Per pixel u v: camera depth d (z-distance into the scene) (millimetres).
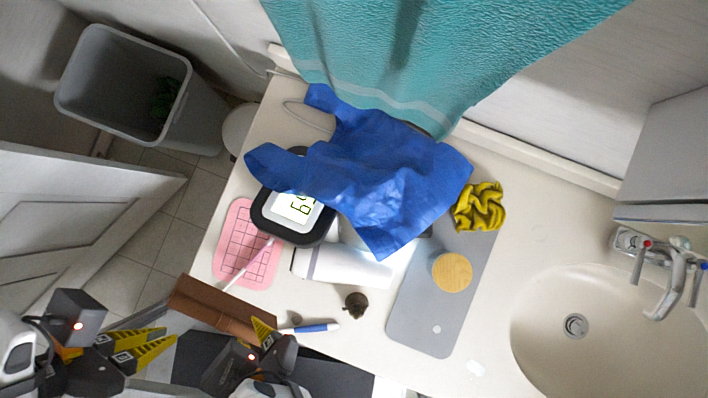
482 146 858
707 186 345
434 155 786
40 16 1199
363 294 850
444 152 791
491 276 855
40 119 1341
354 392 1417
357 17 328
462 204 820
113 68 1347
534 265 857
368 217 770
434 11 257
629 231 825
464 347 847
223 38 827
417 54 327
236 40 888
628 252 838
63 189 1071
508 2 238
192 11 809
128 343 568
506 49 291
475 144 865
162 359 1523
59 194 1074
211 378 530
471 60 332
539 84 531
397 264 857
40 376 433
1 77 1158
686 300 853
